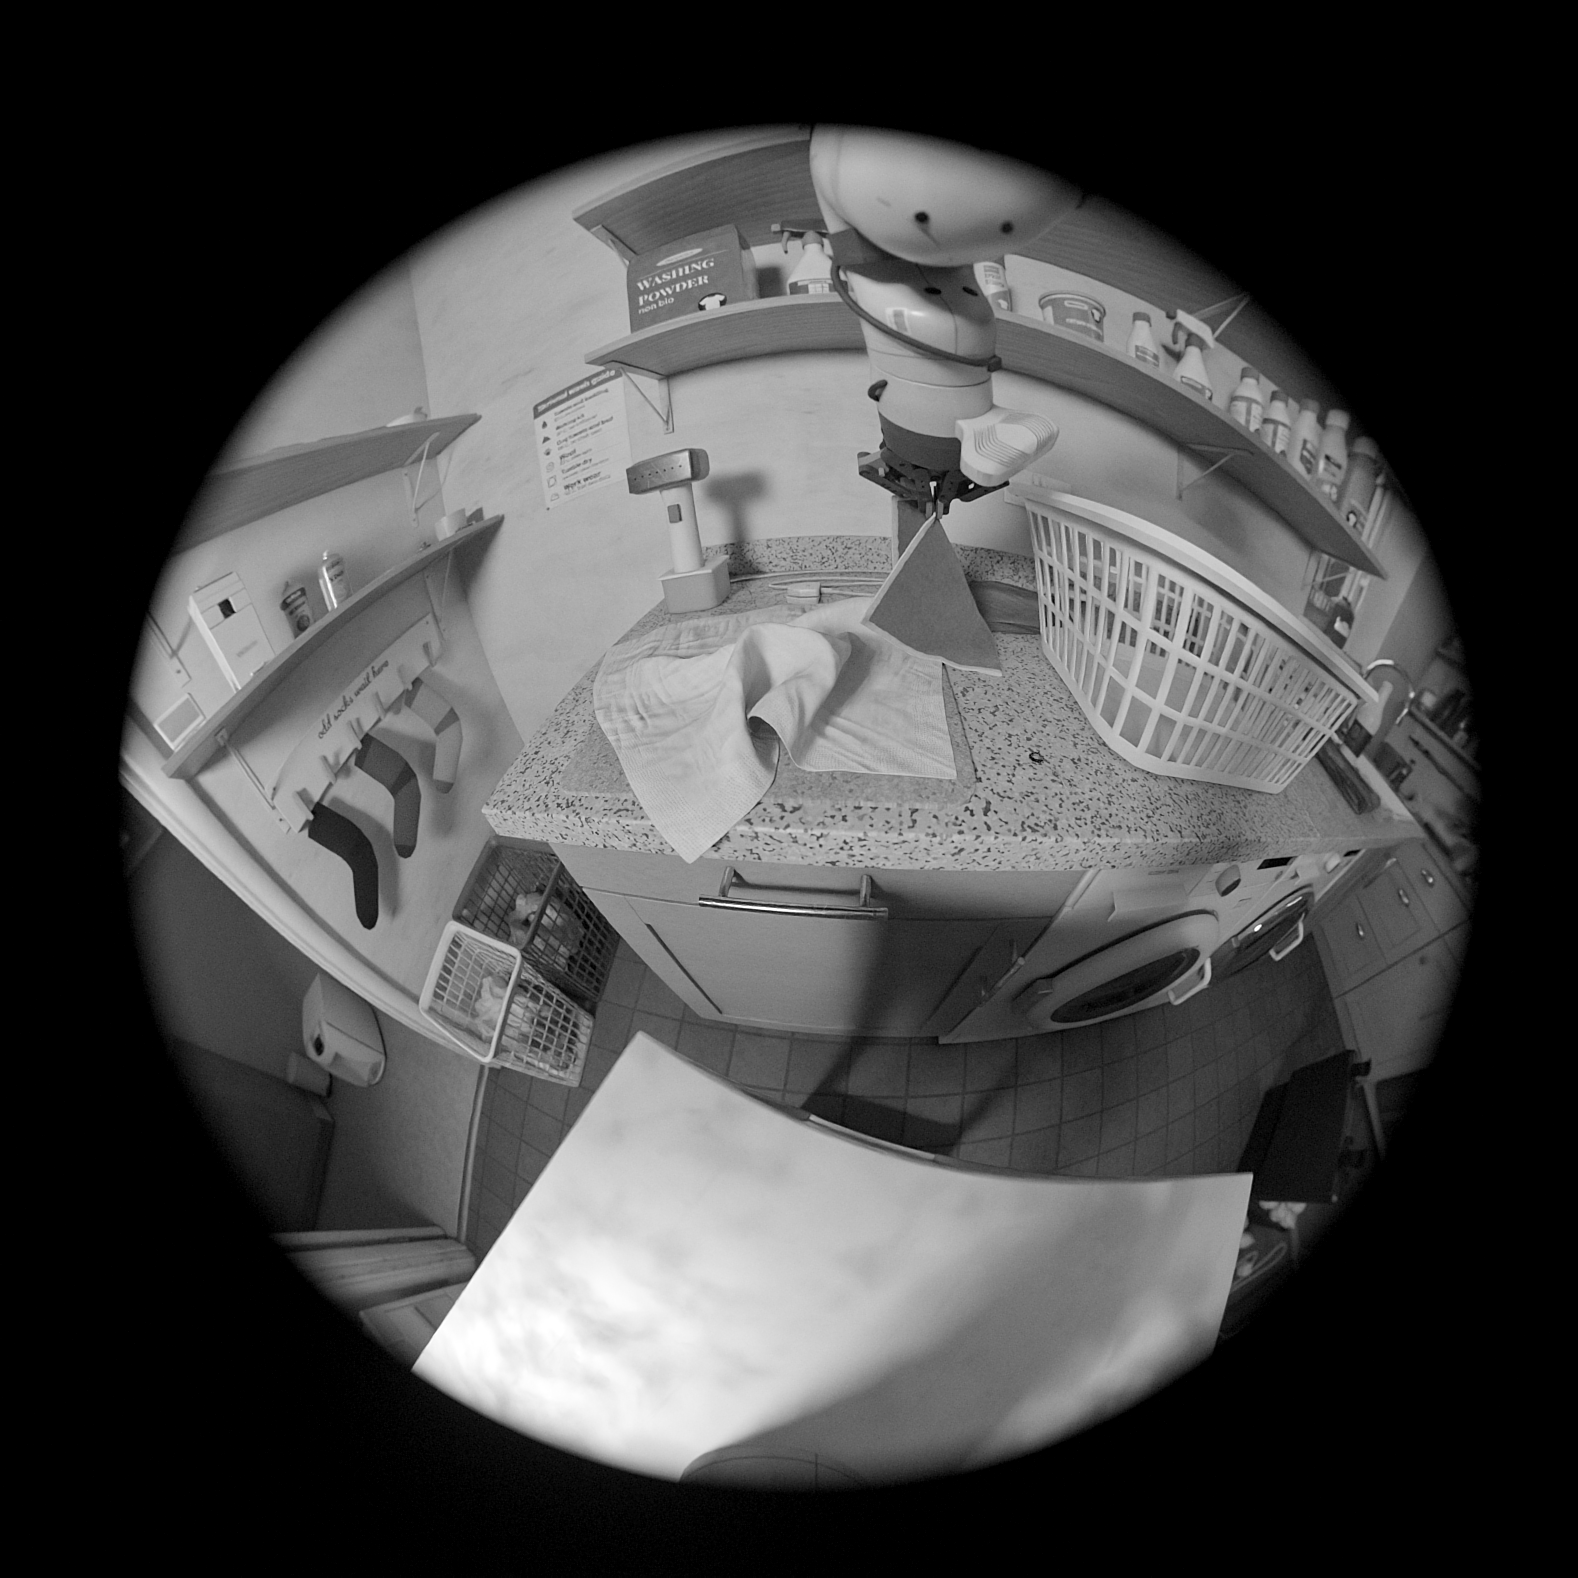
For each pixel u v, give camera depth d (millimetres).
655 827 289
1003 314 122
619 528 645
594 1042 954
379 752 511
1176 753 294
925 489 250
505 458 446
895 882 388
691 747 328
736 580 668
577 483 547
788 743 286
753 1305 59
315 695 297
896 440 179
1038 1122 688
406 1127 514
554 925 859
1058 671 386
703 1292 63
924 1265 71
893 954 524
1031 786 282
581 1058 888
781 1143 126
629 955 1159
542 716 1043
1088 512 178
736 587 648
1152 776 278
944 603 379
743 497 601
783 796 287
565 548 669
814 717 308
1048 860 263
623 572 725
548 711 1028
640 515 626
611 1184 104
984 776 292
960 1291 55
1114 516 148
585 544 667
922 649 406
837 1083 876
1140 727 325
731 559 689
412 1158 427
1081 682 327
